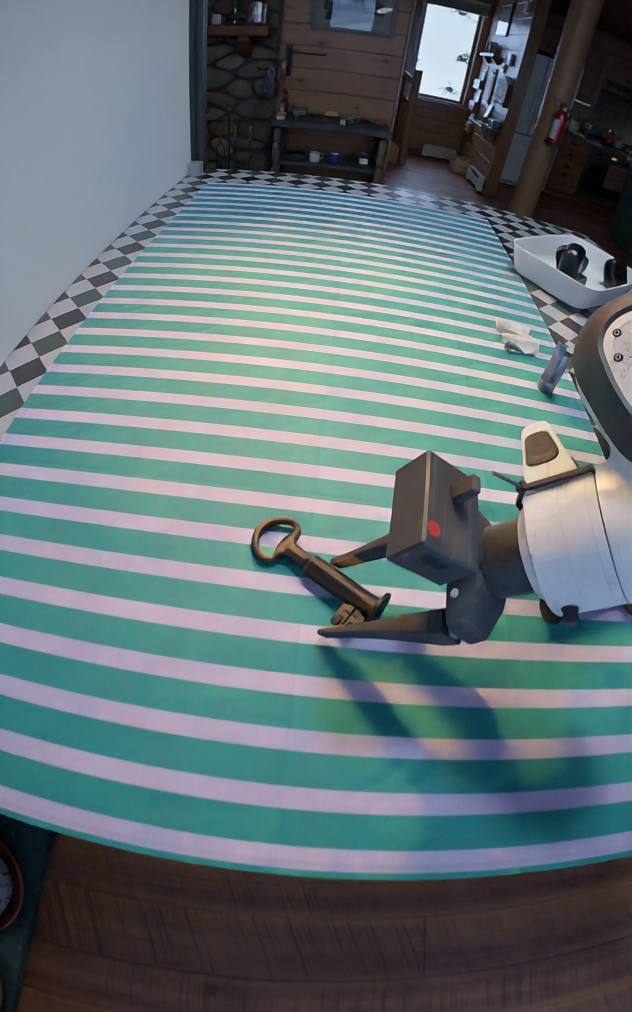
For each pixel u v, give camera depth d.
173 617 0.397
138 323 0.647
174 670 0.370
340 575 0.411
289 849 0.299
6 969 0.681
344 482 0.504
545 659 0.407
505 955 0.841
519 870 0.295
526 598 0.443
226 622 0.401
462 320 0.740
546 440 0.286
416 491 0.264
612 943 0.838
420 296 0.772
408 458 0.535
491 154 3.991
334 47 2.466
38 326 0.634
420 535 0.243
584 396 0.245
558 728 0.368
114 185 0.759
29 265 0.580
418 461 0.276
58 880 0.859
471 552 0.258
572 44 2.159
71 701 0.342
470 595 0.284
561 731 0.366
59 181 0.582
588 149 4.310
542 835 0.312
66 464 0.482
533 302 0.829
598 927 0.871
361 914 0.907
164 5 0.644
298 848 0.300
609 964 0.800
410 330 0.698
